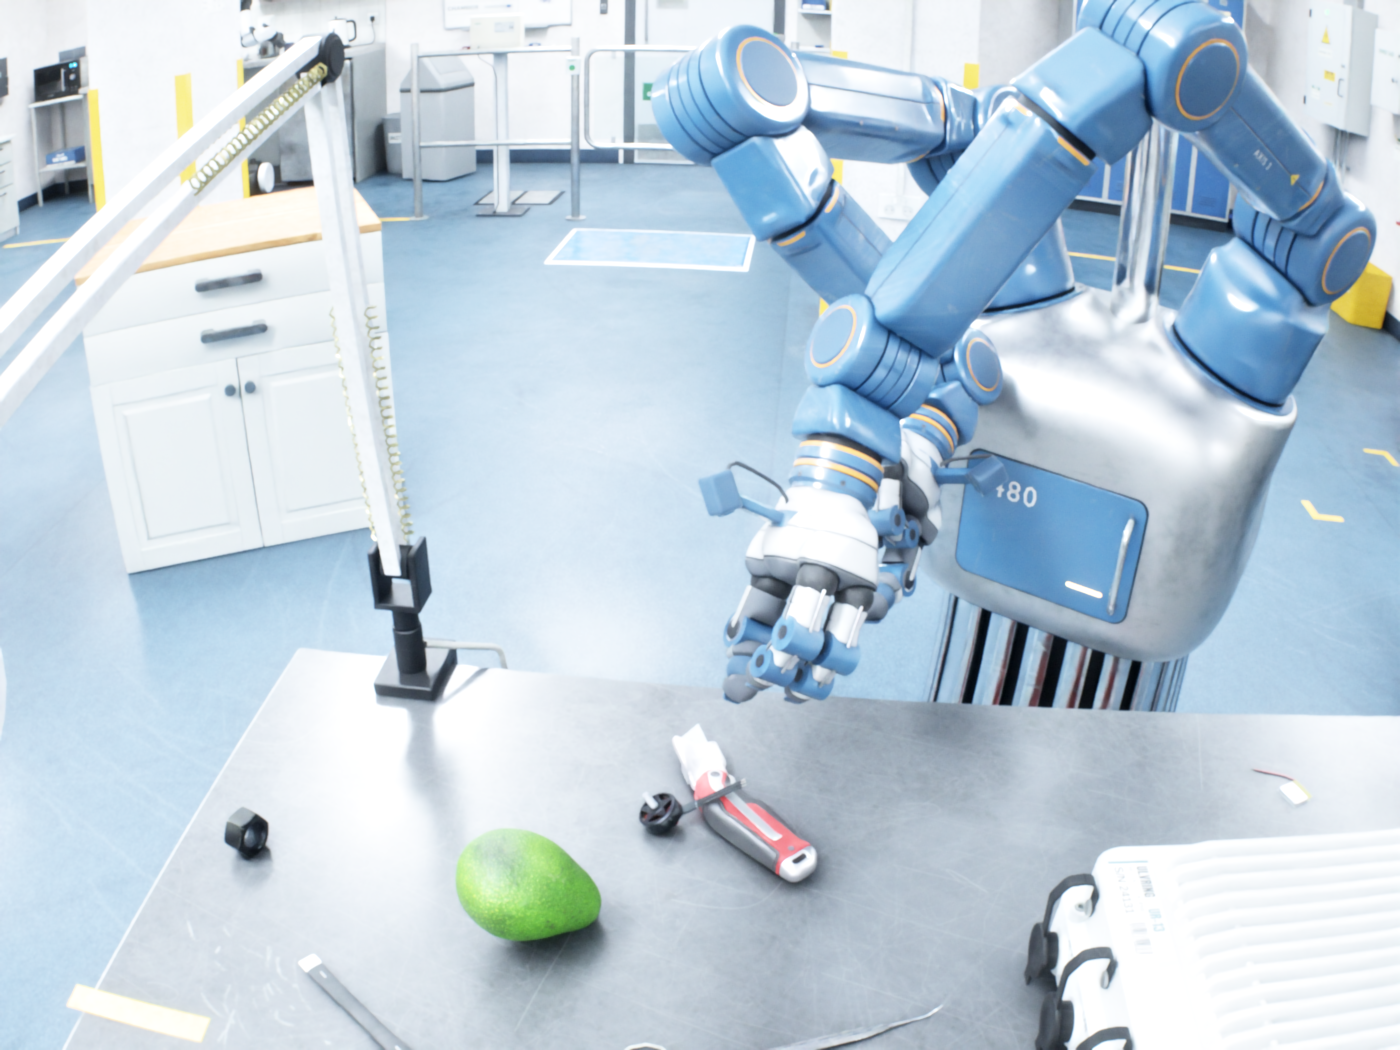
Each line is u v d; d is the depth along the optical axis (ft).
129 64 12.348
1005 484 3.371
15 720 6.871
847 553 2.281
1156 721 2.756
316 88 1.904
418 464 10.509
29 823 5.997
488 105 23.681
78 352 13.698
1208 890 1.823
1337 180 2.554
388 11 22.727
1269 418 3.021
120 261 1.370
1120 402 3.098
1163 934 1.766
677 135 2.762
